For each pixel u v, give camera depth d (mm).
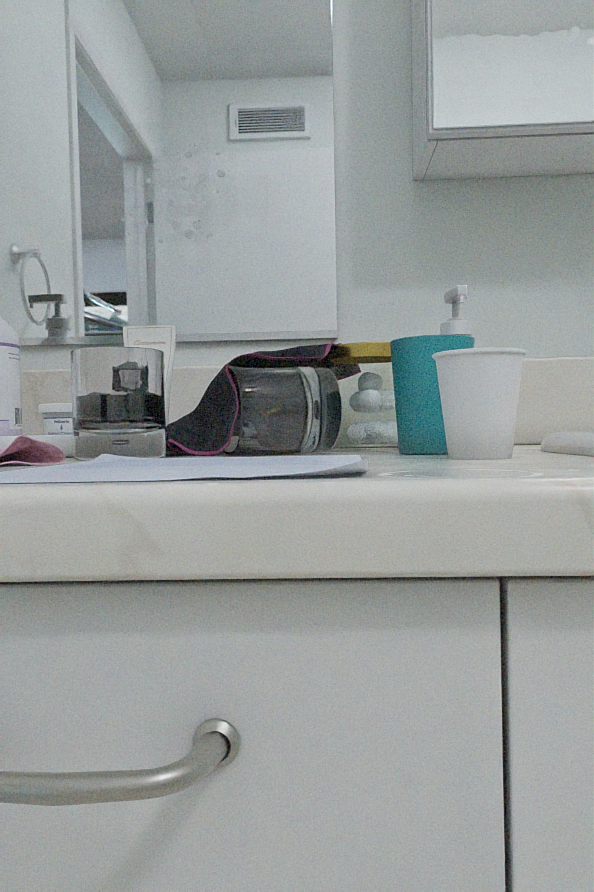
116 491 304
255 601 315
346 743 315
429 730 313
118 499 302
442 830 314
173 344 753
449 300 764
